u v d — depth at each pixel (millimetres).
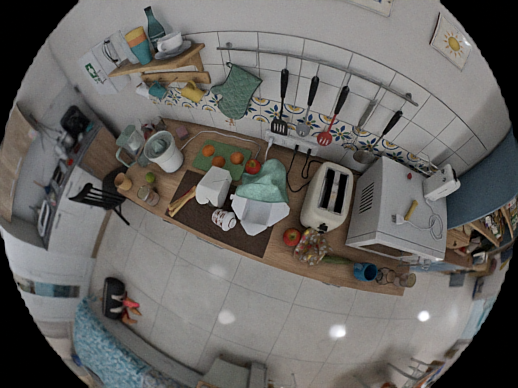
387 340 1047
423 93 323
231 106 686
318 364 1052
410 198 522
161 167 837
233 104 670
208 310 1328
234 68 497
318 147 802
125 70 463
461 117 273
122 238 1581
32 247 491
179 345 1157
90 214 1339
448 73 202
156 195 818
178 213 810
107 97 993
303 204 772
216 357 1124
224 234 769
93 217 1389
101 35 381
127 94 906
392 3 141
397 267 661
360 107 520
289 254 729
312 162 892
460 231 469
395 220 489
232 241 757
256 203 817
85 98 1083
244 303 1357
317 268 699
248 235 764
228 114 741
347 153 779
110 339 772
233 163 885
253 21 367
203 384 626
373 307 1246
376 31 256
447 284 1144
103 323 923
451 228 464
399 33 218
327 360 1062
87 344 586
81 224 1214
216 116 892
